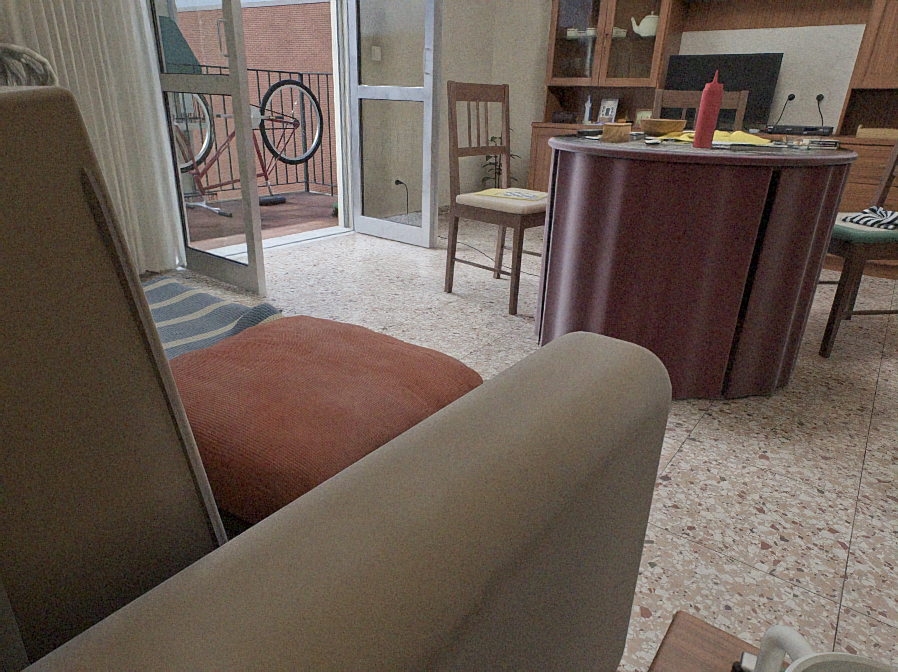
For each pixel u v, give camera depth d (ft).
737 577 3.916
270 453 1.907
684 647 1.228
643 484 2.270
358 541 1.252
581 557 1.822
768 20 12.010
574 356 2.199
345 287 9.455
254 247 8.636
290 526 1.291
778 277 5.856
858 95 11.518
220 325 3.806
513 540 1.412
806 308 6.244
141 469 1.198
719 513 4.516
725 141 6.654
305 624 1.061
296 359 2.411
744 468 5.091
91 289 1.053
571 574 1.779
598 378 2.041
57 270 1.001
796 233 5.716
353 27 11.651
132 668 0.969
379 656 1.080
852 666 0.854
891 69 10.374
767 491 4.800
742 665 1.153
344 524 1.299
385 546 1.244
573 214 6.339
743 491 4.787
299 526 1.289
